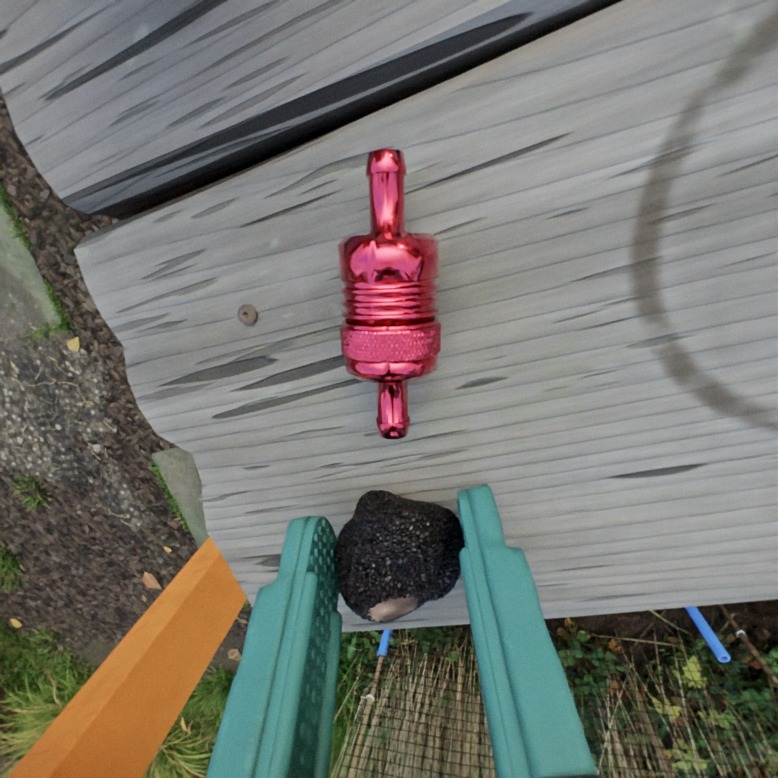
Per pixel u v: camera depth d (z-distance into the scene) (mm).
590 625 1061
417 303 100
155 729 525
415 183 115
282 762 81
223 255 132
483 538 109
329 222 122
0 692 1693
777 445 120
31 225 1041
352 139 114
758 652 937
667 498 132
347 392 139
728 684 966
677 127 100
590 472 133
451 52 106
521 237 113
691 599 143
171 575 1375
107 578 1437
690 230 106
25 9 118
